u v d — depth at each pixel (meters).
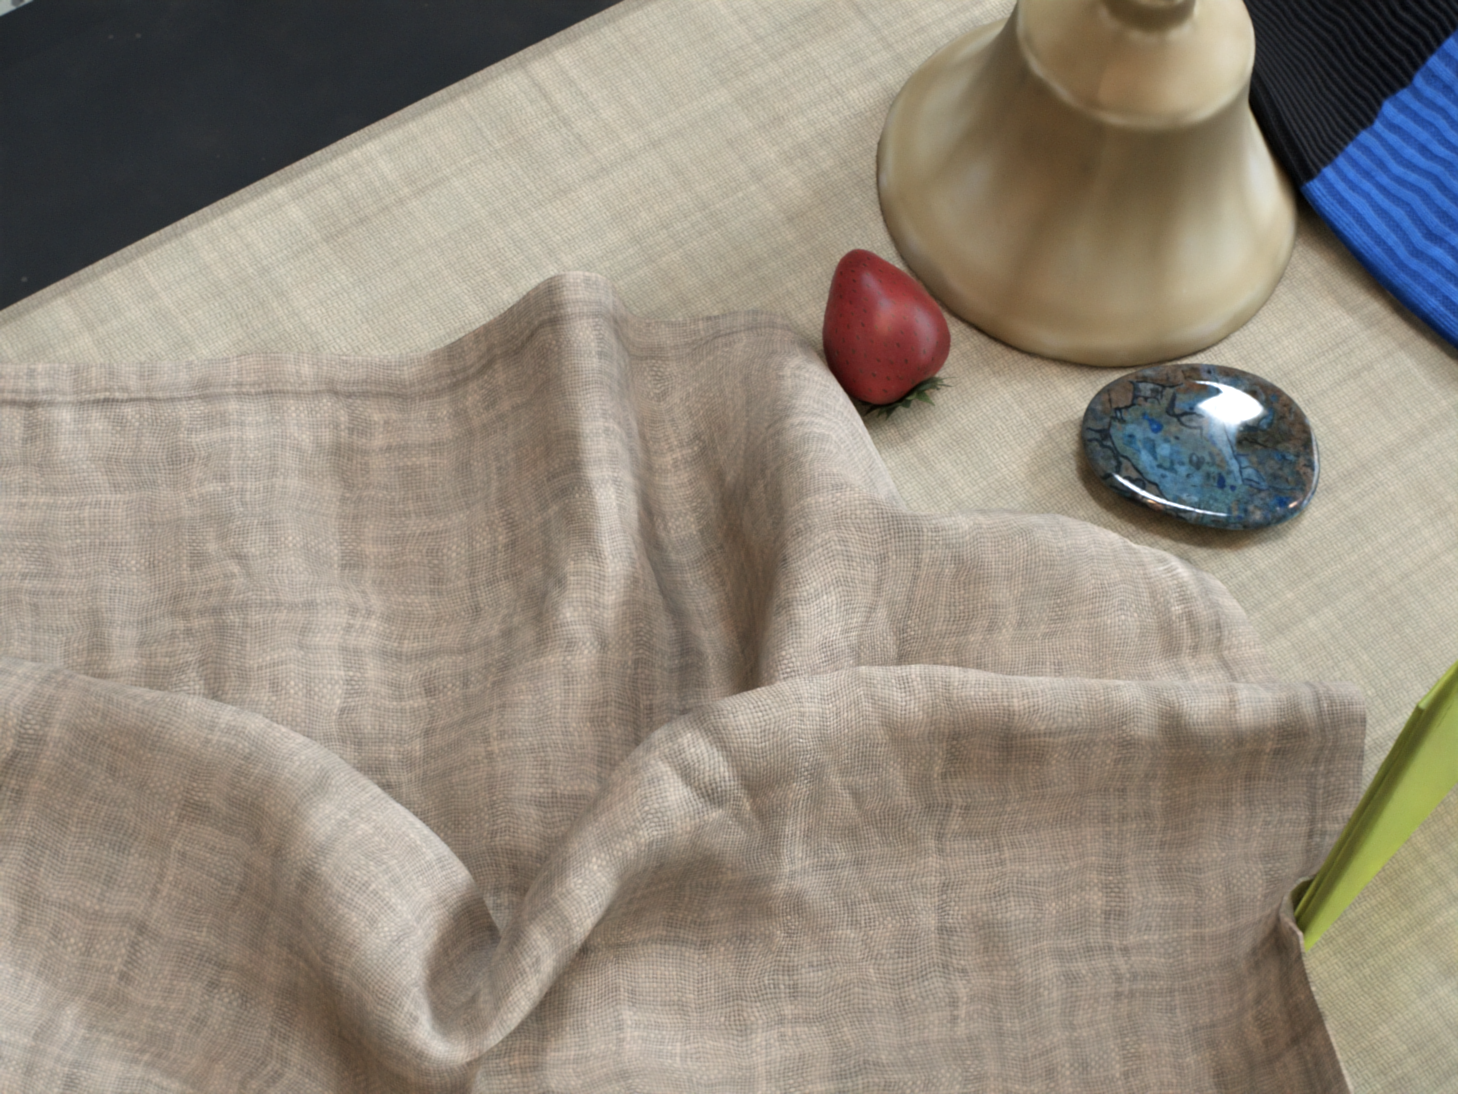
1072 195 0.648
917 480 0.651
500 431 0.636
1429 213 0.685
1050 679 0.600
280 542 0.627
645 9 0.698
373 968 0.565
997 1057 0.596
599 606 0.610
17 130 1.750
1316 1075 0.577
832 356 0.645
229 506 0.631
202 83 1.773
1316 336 0.675
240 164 1.752
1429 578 0.651
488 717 0.607
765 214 0.677
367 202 0.670
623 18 0.697
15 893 0.591
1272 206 0.676
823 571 0.592
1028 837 0.608
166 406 0.643
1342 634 0.644
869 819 0.597
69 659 0.614
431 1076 0.559
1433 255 0.680
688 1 0.700
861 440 0.625
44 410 0.641
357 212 0.669
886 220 0.677
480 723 0.608
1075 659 0.627
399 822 0.584
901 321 0.640
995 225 0.660
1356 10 0.702
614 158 0.680
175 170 1.747
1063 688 0.598
